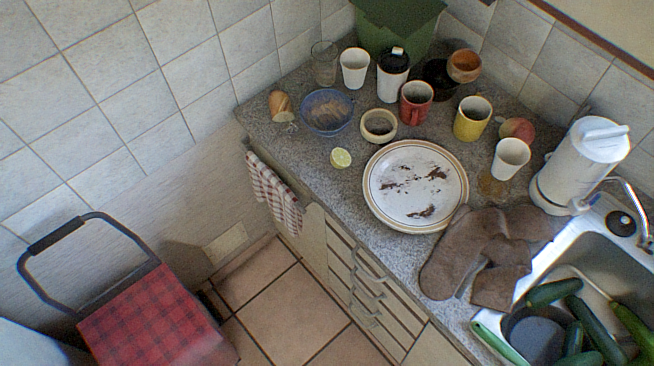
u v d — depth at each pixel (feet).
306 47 4.520
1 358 3.350
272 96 4.281
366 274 4.006
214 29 3.616
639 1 2.001
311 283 6.661
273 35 4.101
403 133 4.260
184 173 4.555
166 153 4.182
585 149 3.215
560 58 3.807
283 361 6.184
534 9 3.722
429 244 3.767
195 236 5.476
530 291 3.908
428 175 3.999
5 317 4.217
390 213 3.796
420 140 4.100
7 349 3.523
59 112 3.197
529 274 3.641
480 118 4.204
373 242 3.777
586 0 2.170
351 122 4.319
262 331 6.362
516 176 4.048
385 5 4.210
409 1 4.232
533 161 4.116
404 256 3.721
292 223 4.811
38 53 2.841
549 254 3.715
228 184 5.211
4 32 2.640
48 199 3.635
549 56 3.875
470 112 4.224
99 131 3.527
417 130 4.274
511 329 4.009
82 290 4.708
